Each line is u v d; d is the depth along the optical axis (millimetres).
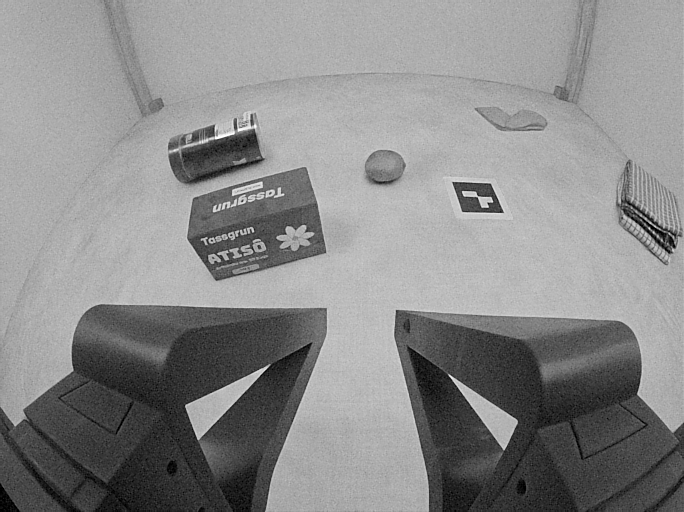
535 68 618
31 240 378
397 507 172
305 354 79
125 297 318
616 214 344
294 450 210
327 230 359
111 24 463
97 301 316
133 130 688
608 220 337
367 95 611
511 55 607
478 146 460
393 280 309
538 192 381
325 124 530
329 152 466
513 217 352
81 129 501
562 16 448
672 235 236
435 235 342
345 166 438
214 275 315
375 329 277
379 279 311
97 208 456
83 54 415
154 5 485
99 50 470
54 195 445
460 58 650
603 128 537
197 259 348
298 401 72
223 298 310
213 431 53
